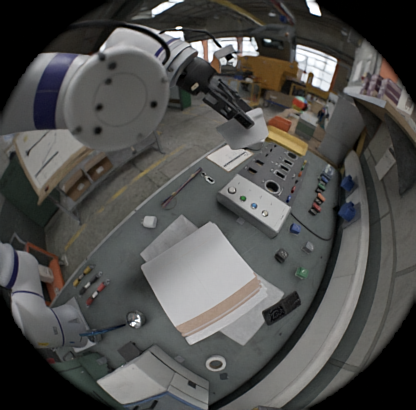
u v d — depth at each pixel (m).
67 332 0.130
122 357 0.189
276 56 2.757
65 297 0.267
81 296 0.292
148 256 0.408
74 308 0.246
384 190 0.187
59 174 0.916
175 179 0.590
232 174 0.599
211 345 0.253
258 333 0.267
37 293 0.119
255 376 0.164
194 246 0.422
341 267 0.234
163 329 0.279
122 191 1.723
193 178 0.590
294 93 3.492
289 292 0.330
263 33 1.817
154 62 0.064
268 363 0.193
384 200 0.180
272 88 3.705
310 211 0.474
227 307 0.319
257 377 0.156
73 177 1.302
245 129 0.240
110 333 0.238
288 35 1.448
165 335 0.268
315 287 0.322
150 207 0.514
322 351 0.089
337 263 0.265
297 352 0.138
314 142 0.814
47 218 1.360
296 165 0.575
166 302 0.325
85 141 0.072
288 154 0.642
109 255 0.402
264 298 0.328
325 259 0.371
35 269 0.169
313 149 0.752
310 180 0.584
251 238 0.440
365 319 0.071
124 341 0.232
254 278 0.363
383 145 0.201
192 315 0.306
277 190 0.503
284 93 3.591
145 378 0.096
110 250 0.413
